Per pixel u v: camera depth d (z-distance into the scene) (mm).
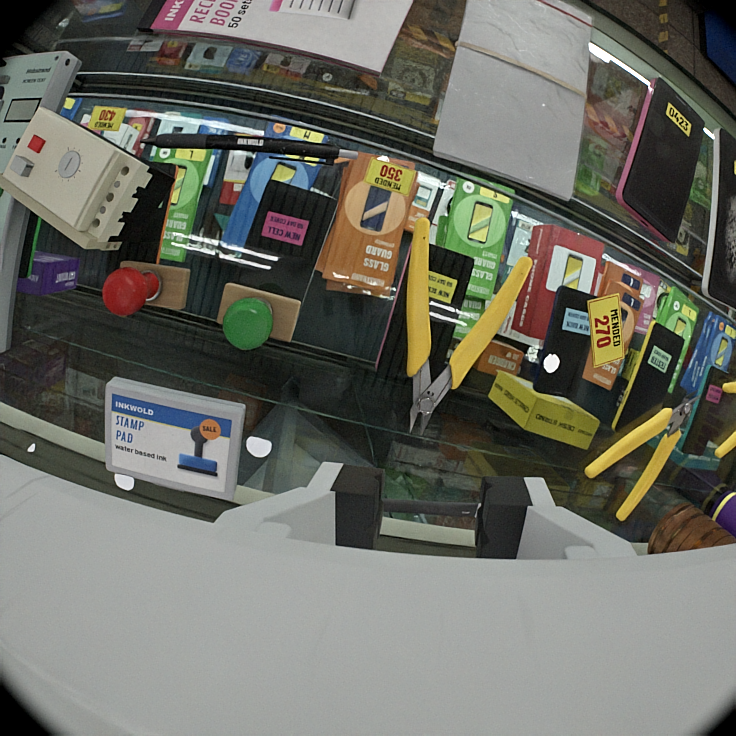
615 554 64
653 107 252
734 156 270
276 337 258
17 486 56
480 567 53
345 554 55
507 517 87
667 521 355
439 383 285
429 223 258
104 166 164
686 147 263
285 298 255
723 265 293
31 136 150
